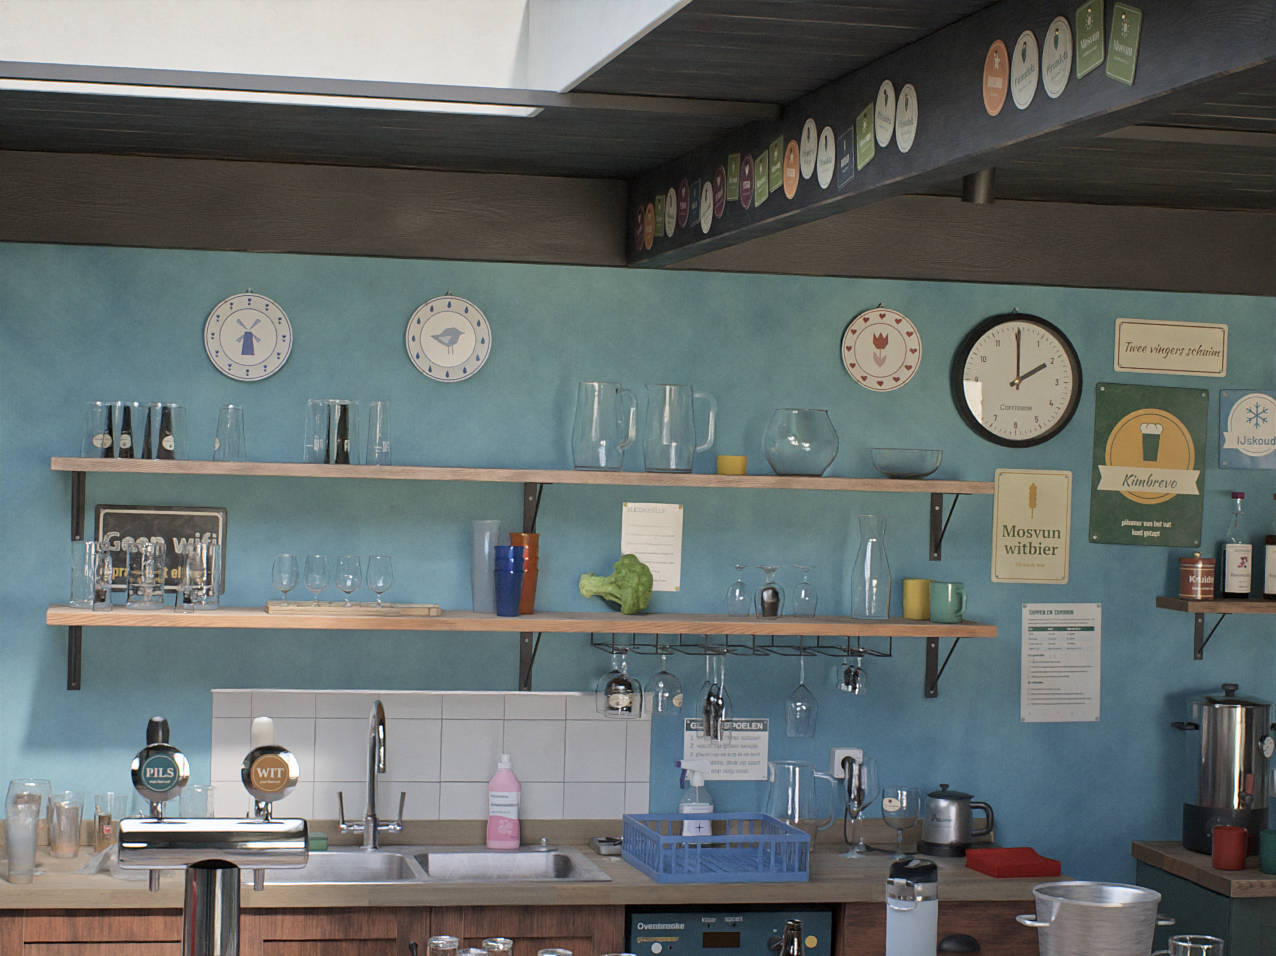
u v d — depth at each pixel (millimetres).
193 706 6013
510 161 5854
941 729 6394
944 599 6126
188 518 5998
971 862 5983
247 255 6023
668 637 6246
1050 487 6437
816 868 5930
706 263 6200
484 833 6144
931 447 6377
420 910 5548
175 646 6002
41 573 5936
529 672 6112
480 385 6142
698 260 6196
